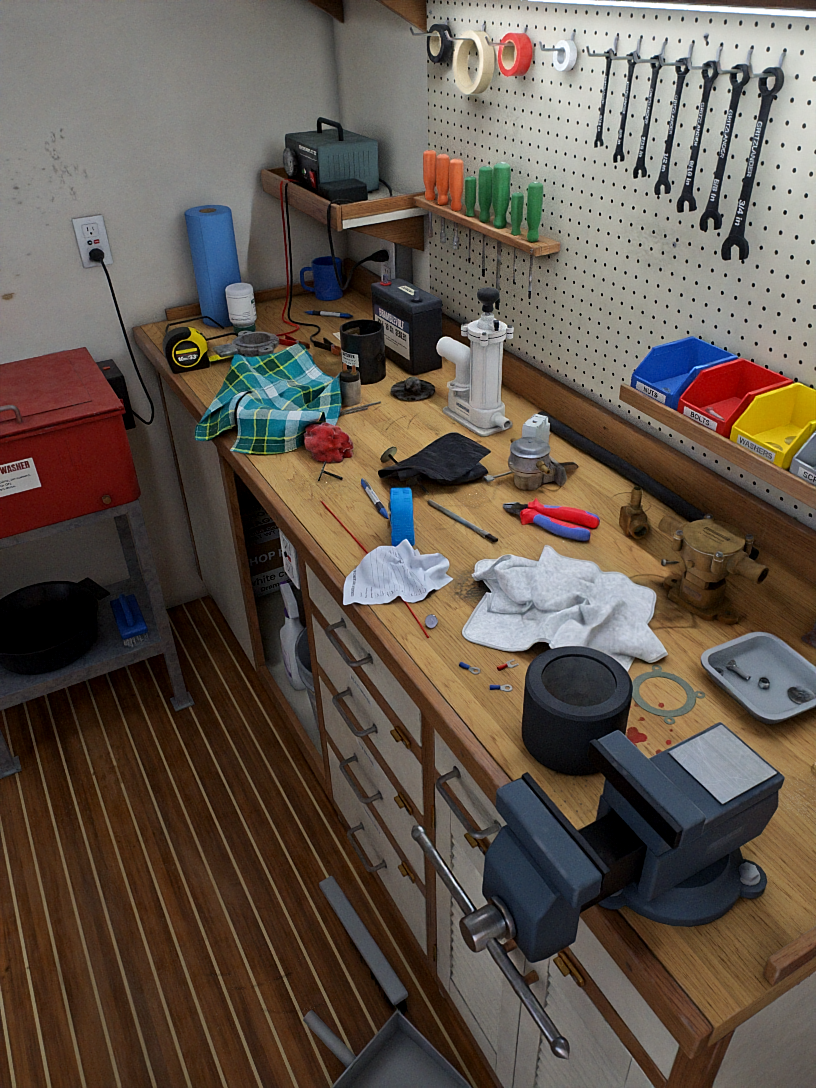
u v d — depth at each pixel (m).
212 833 1.976
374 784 1.552
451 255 1.839
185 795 2.066
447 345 1.672
